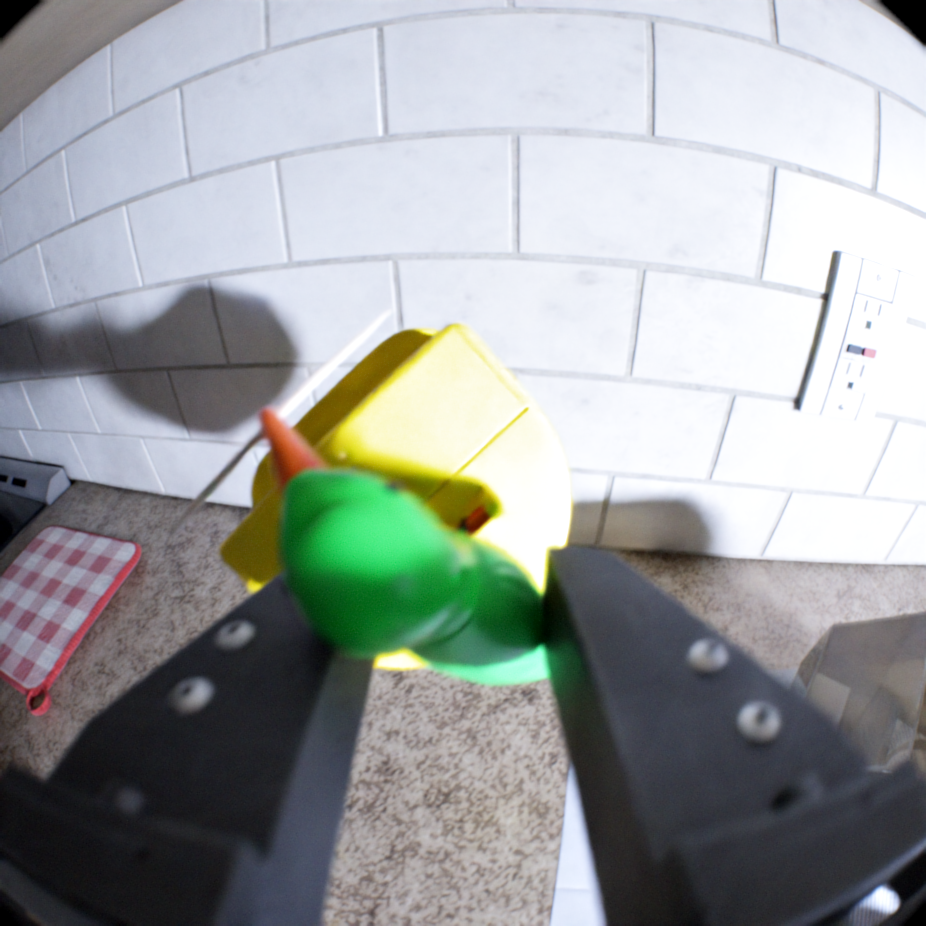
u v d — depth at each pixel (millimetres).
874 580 312
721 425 291
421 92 204
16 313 345
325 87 207
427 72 196
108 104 212
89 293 318
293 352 322
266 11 175
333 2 171
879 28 92
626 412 300
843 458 278
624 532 361
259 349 325
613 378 289
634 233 232
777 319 238
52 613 303
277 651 66
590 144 207
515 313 276
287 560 66
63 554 365
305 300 295
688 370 273
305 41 189
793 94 155
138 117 220
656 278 244
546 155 216
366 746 246
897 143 144
